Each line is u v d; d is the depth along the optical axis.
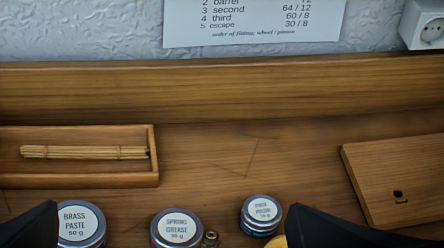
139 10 0.668
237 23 0.691
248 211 0.596
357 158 0.679
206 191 0.649
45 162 0.659
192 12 0.674
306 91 0.733
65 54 0.688
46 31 0.668
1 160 0.653
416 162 0.675
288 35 0.709
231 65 0.695
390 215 0.607
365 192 0.635
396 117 0.765
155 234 0.565
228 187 0.656
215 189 0.652
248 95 0.724
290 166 0.687
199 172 0.672
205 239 0.507
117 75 0.681
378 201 0.624
